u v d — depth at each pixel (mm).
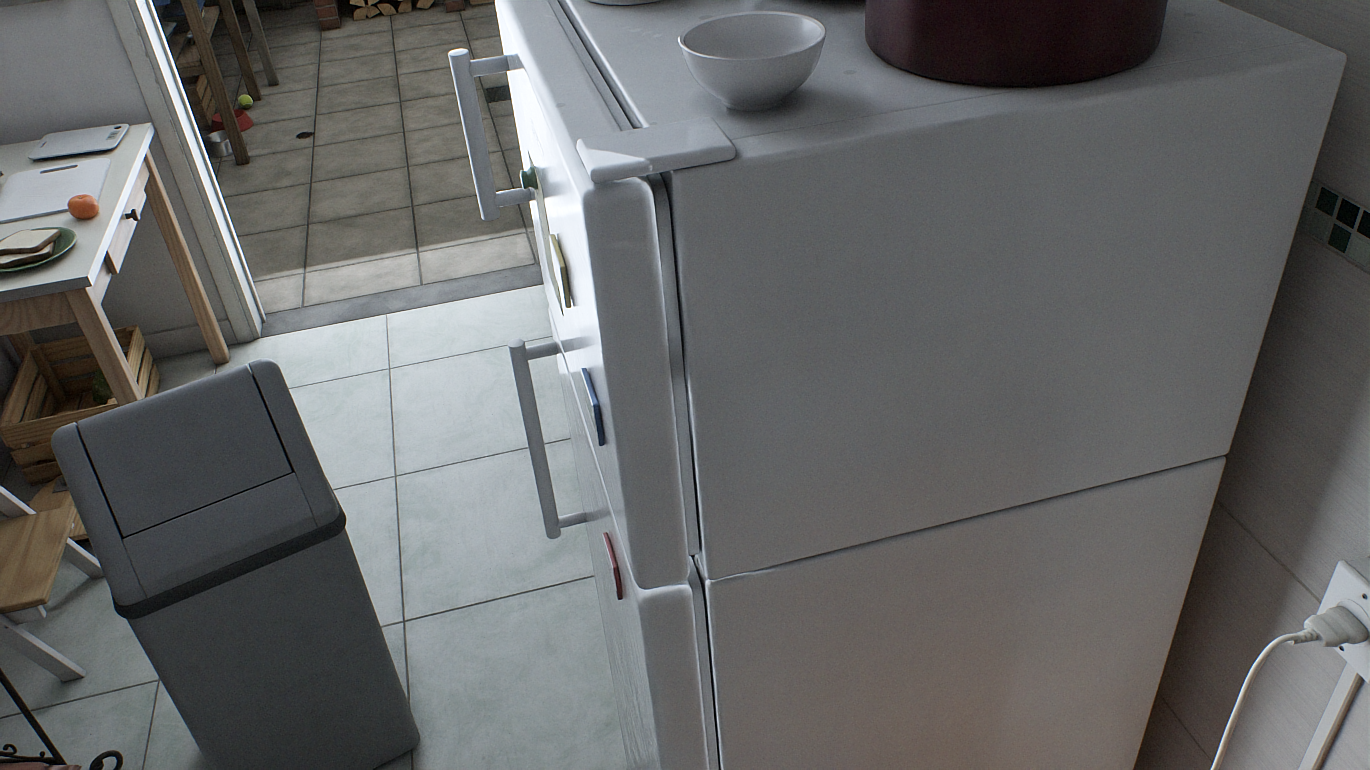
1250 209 866
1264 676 1154
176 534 1634
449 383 3134
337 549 1764
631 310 767
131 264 3176
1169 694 1344
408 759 2089
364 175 4409
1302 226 969
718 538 921
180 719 2207
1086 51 775
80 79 2861
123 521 1612
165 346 3342
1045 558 1055
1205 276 895
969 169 774
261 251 3913
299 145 4727
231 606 1708
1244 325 941
